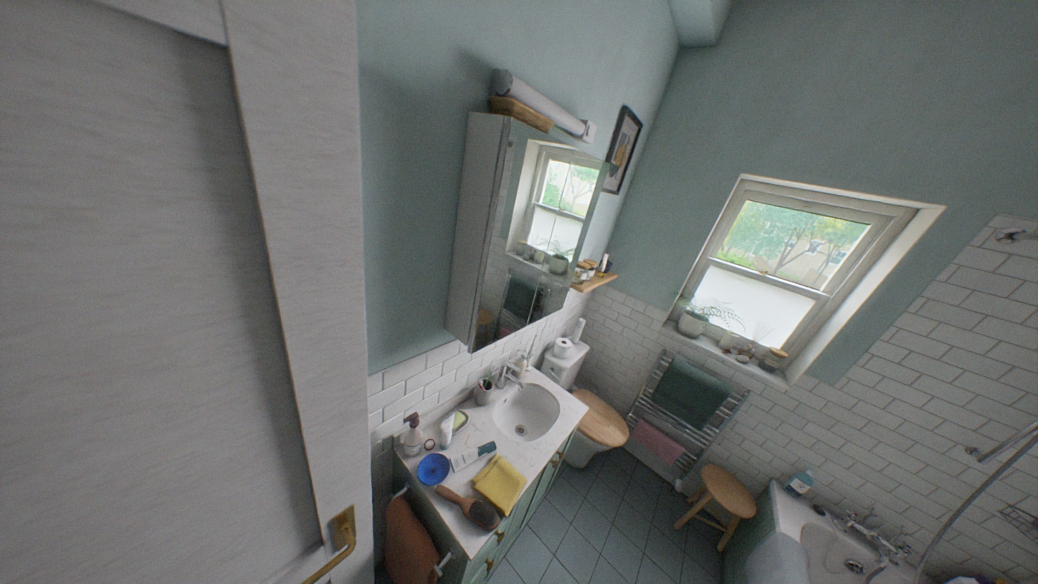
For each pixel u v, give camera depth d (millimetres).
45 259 219
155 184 242
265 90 258
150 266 260
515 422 1359
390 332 764
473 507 837
